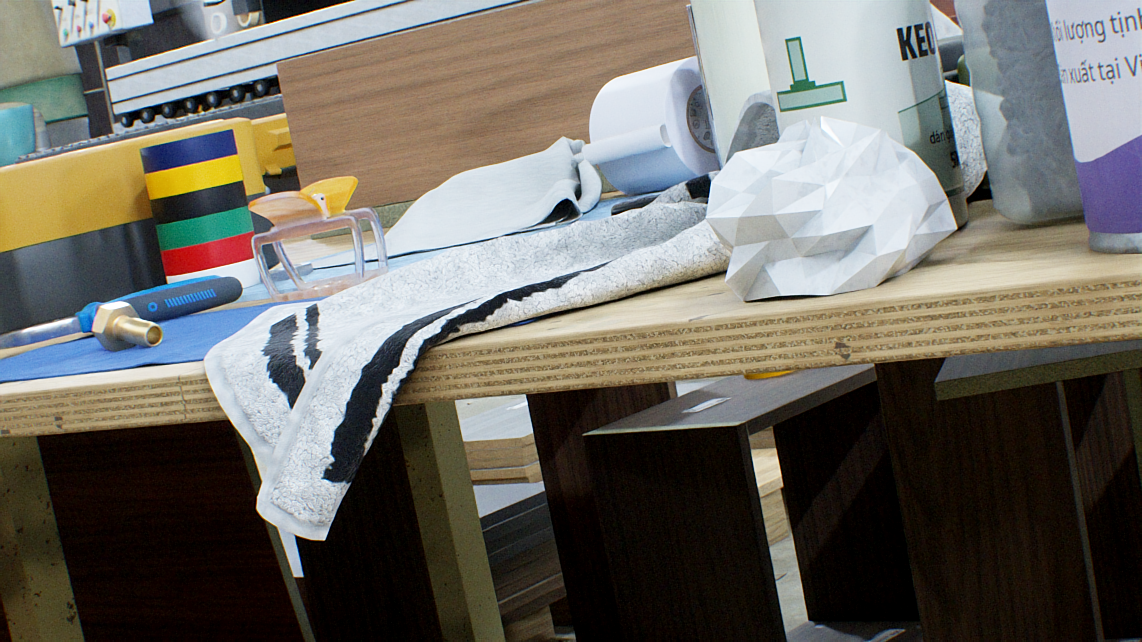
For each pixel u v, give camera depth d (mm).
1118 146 741
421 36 1796
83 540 3103
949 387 2098
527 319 918
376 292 1037
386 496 2683
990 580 2517
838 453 3012
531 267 1035
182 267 1402
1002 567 2505
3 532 2081
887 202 805
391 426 2654
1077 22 746
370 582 2732
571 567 3176
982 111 995
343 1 7563
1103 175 753
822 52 913
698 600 2716
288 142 2178
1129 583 2683
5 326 1408
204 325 1218
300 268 1407
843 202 801
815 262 809
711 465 2660
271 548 2866
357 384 901
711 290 897
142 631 3094
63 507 3105
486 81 1766
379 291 1037
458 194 1531
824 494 3041
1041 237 848
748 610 2670
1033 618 2495
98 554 3093
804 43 916
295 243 1914
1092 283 715
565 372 857
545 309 909
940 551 2547
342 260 1443
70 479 3073
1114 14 729
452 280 1034
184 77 7470
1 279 1409
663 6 1652
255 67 7183
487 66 1762
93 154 1451
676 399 2906
